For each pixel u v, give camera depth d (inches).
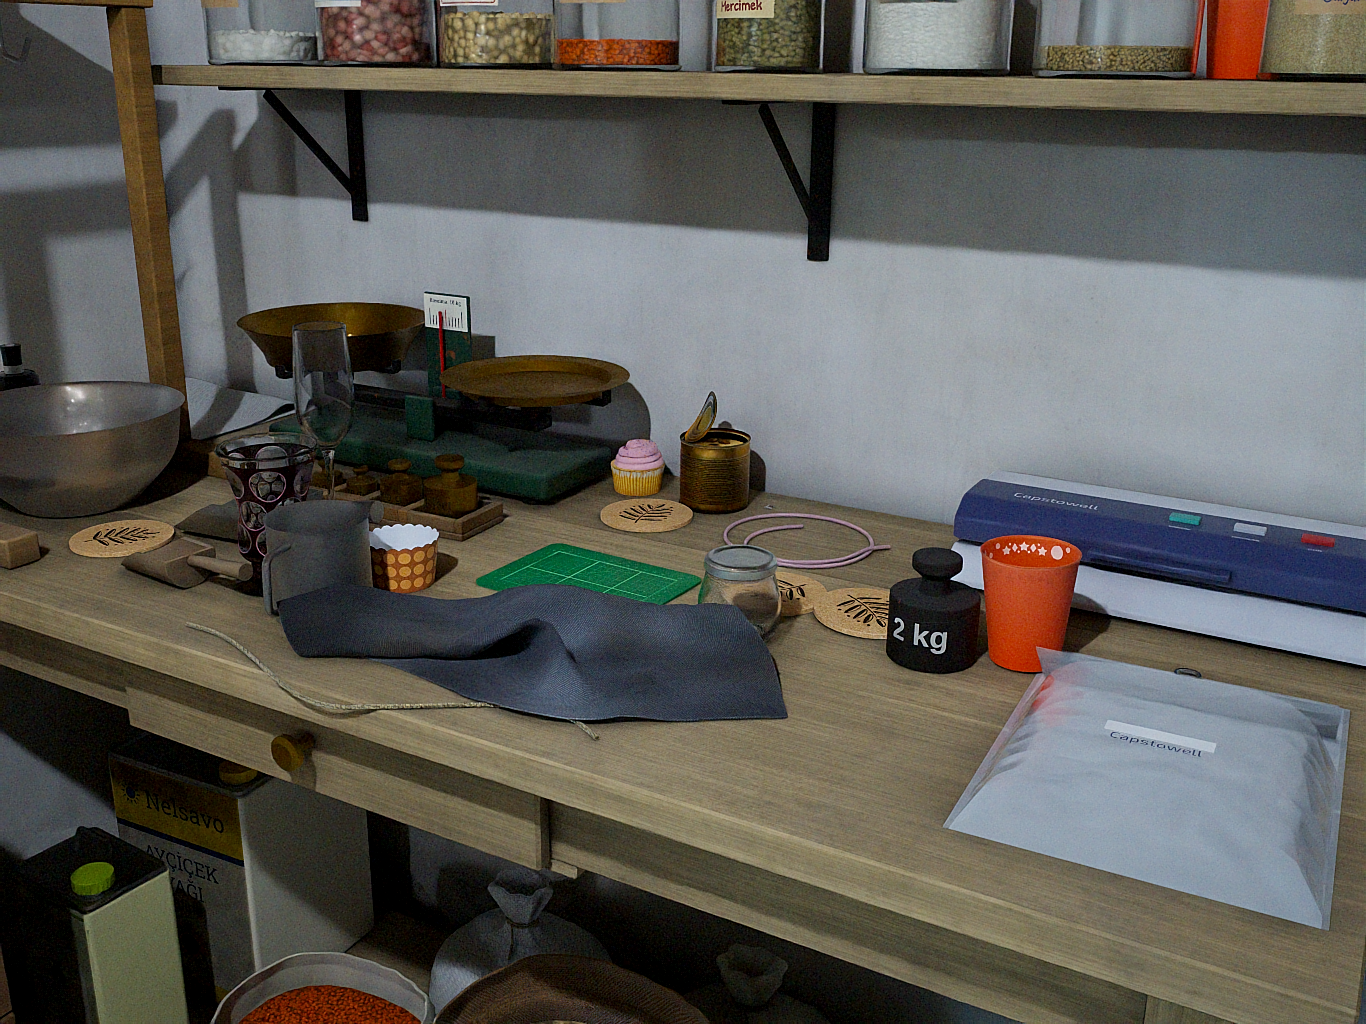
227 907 67.58
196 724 47.72
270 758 46.14
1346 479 48.63
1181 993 29.43
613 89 48.60
